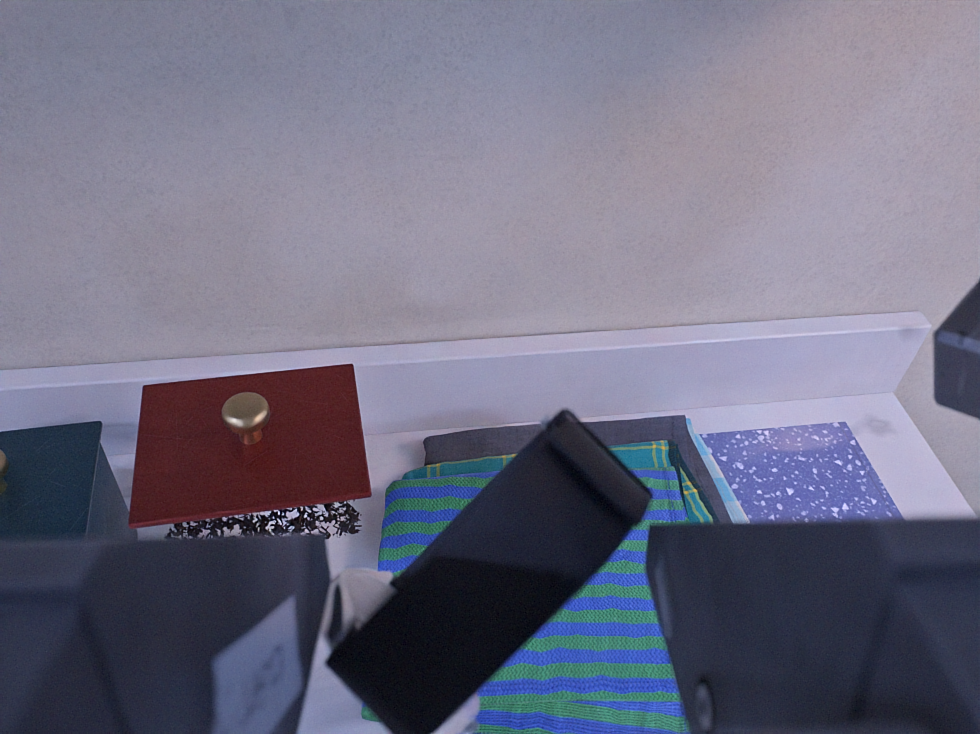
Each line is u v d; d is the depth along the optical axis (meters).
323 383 0.438
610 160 0.479
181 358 0.527
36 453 0.430
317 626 0.142
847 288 0.584
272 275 0.497
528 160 0.470
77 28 0.381
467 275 0.521
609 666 0.445
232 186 0.451
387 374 0.543
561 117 0.454
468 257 0.511
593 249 0.523
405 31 0.407
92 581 0.061
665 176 0.492
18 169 0.424
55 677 0.056
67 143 0.419
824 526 0.072
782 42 0.443
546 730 0.427
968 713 0.051
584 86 0.443
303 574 0.132
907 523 0.063
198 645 0.083
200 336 0.521
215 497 0.382
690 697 0.122
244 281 0.497
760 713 0.090
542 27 0.417
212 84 0.410
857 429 0.615
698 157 0.487
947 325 0.172
